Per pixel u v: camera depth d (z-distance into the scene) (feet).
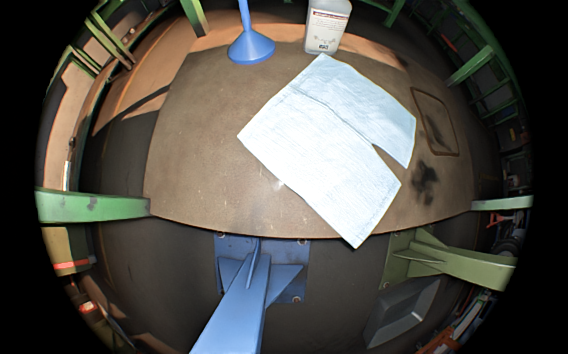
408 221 0.863
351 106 0.977
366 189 0.885
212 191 0.876
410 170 0.927
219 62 1.050
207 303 1.325
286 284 1.026
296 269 1.315
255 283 0.860
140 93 1.829
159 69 1.924
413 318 1.058
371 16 2.517
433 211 0.875
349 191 0.866
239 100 0.979
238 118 0.955
